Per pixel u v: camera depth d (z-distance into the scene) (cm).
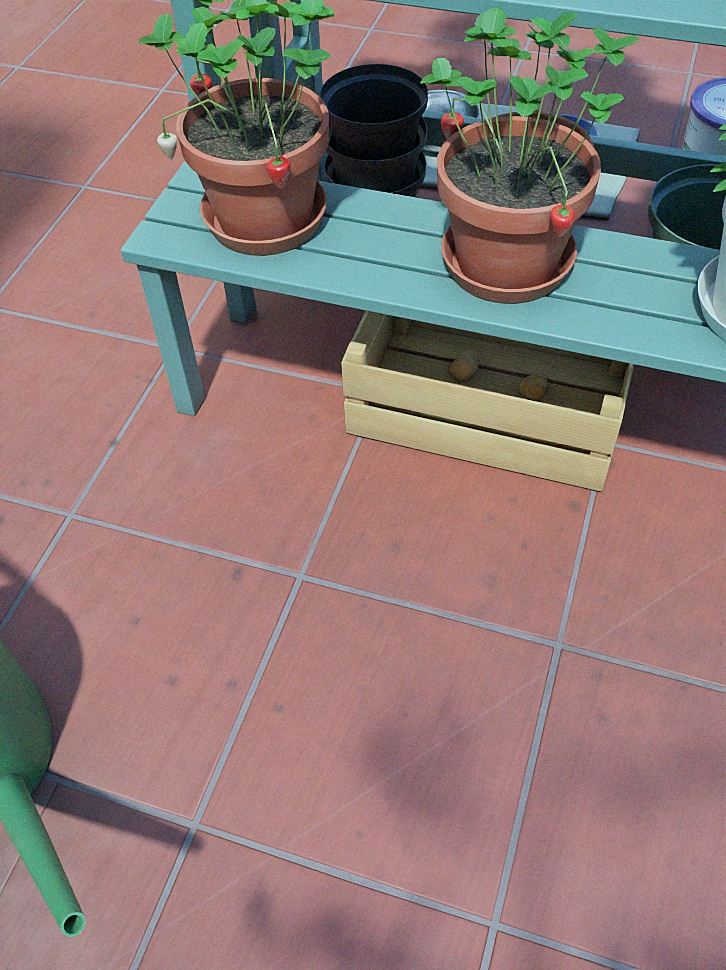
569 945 95.4
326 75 192.8
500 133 106.2
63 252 162.2
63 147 180.7
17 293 156.3
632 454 132.2
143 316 152.1
